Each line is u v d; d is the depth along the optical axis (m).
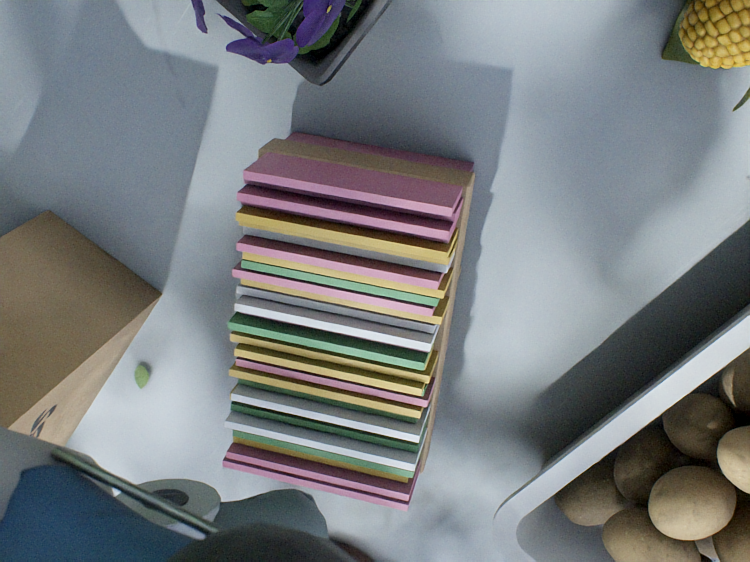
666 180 0.418
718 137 0.404
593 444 0.420
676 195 0.419
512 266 0.453
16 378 0.406
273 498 0.205
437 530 0.531
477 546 0.529
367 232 0.392
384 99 0.434
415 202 0.375
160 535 0.124
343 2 0.329
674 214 0.423
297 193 0.398
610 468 0.459
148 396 0.543
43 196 0.503
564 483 0.432
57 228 0.498
